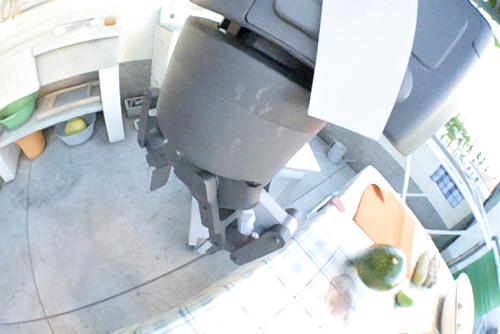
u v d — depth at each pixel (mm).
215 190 101
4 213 394
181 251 843
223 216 122
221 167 67
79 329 352
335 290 210
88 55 595
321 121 59
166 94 59
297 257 233
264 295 186
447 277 278
